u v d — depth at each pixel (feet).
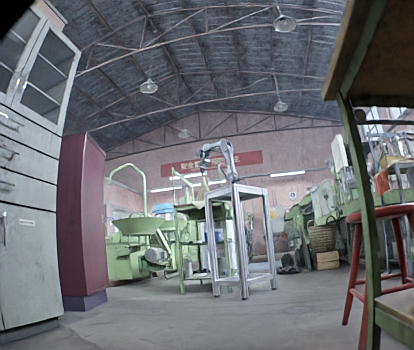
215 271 6.570
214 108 34.649
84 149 5.404
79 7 12.392
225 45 21.002
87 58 18.017
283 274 9.936
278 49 20.730
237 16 16.959
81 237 5.111
